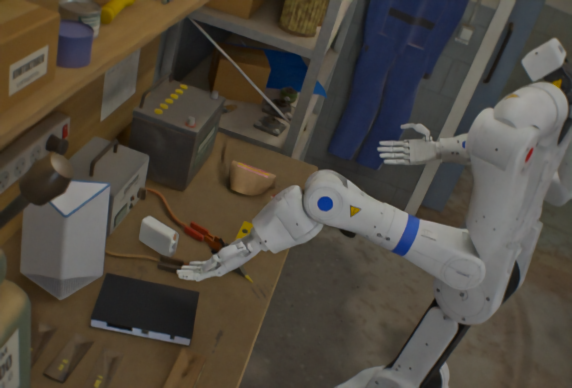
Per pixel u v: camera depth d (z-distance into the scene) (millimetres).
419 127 1845
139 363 1114
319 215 1124
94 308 1158
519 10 2991
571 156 1420
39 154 1196
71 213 1069
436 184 3597
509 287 1353
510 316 3052
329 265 2985
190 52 2238
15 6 832
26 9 833
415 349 1516
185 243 1430
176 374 1070
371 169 3373
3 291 371
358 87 3045
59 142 1210
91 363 1083
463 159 1821
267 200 1672
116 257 1326
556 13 4111
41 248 1136
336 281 2900
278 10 2056
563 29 4156
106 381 1054
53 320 1136
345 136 3211
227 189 1662
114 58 1038
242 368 1175
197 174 1680
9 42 749
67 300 1186
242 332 1252
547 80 1129
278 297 2698
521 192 1050
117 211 1354
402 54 2909
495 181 1035
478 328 2904
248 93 2205
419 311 2888
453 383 2555
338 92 3181
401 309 2863
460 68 2980
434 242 1135
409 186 3378
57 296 1179
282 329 2544
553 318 3141
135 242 1383
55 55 885
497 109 1030
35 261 1164
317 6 1850
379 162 3256
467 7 2821
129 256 1331
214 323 1250
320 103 3132
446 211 3747
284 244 1162
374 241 1158
